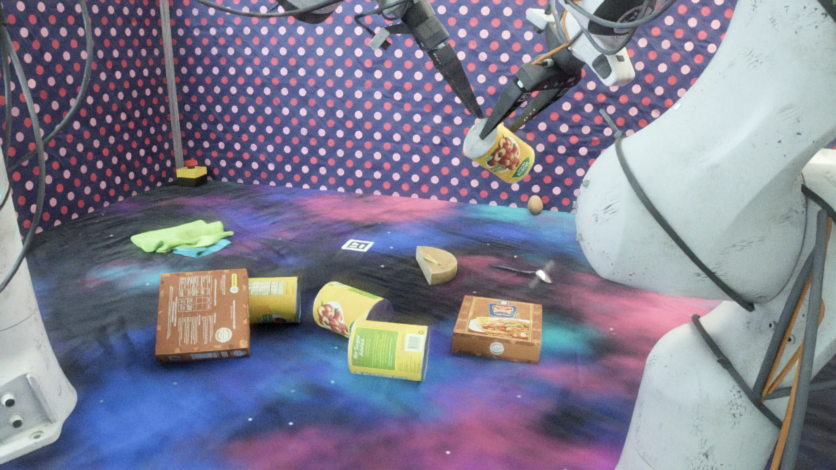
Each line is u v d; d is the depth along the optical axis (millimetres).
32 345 575
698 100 293
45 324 823
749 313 360
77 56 1277
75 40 1262
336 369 745
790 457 223
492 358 782
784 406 331
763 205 276
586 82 1363
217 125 1665
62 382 625
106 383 687
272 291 827
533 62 710
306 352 784
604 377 738
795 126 248
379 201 1548
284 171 1666
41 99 1190
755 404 319
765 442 342
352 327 712
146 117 1565
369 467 569
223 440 599
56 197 1273
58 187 1275
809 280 284
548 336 845
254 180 1703
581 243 356
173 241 1115
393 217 1409
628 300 974
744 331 355
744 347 346
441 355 787
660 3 640
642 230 306
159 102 1613
